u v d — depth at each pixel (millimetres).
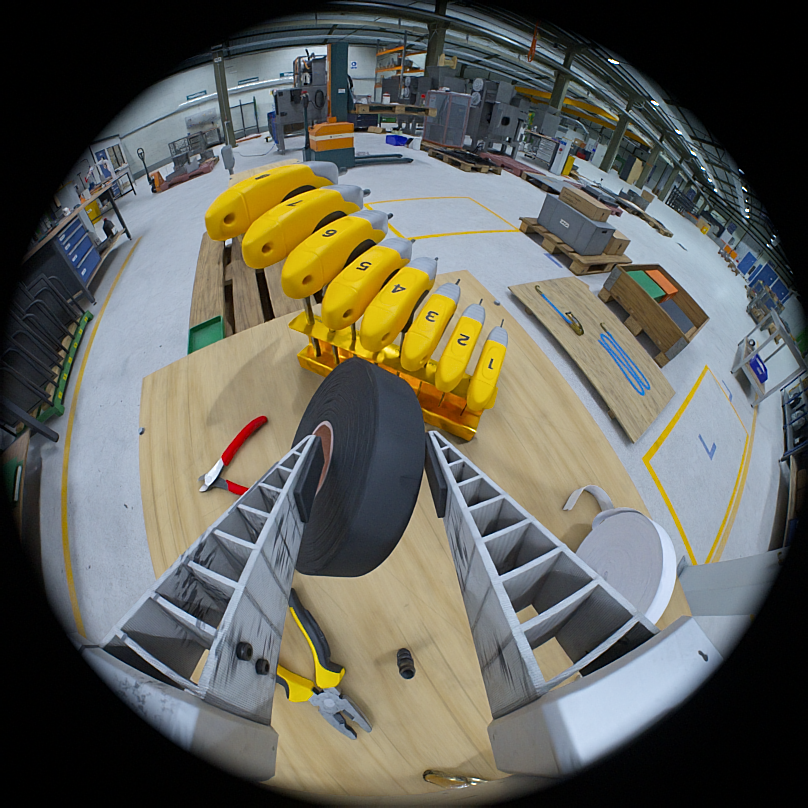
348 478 80
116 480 840
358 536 72
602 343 1439
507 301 1601
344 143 2581
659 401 1273
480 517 58
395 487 76
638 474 1092
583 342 1418
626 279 1516
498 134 3810
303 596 248
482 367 225
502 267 1808
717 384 1581
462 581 53
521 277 1772
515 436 367
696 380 1536
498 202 2623
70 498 717
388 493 75
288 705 174
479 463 344
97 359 1153
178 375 369
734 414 1429
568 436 374
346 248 186
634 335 1641
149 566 703
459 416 344
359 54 5505
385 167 3063
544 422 382
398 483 77
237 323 781
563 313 1529
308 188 182
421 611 252
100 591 562
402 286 204
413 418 89
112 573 629
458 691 201
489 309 493
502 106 3202
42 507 620
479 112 3622
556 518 313
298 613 222
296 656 210
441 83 4074
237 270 928
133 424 989
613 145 9801
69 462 803
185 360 384
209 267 944
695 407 1380
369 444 77
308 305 294
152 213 2504
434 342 206
